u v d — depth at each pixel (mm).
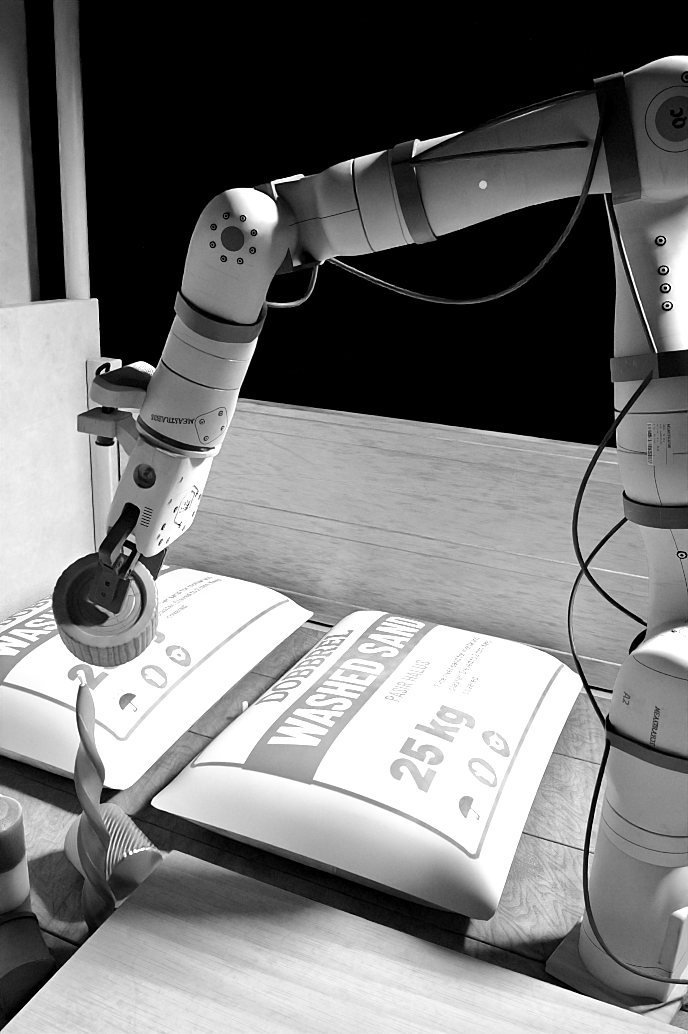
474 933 829
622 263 665
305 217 689
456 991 667
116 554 726
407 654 1120
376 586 1390
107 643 771
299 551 1431
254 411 1394
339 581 1415
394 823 841
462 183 612
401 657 1111
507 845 870
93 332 1490
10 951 722
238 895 756
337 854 851
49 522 1468
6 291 1451
